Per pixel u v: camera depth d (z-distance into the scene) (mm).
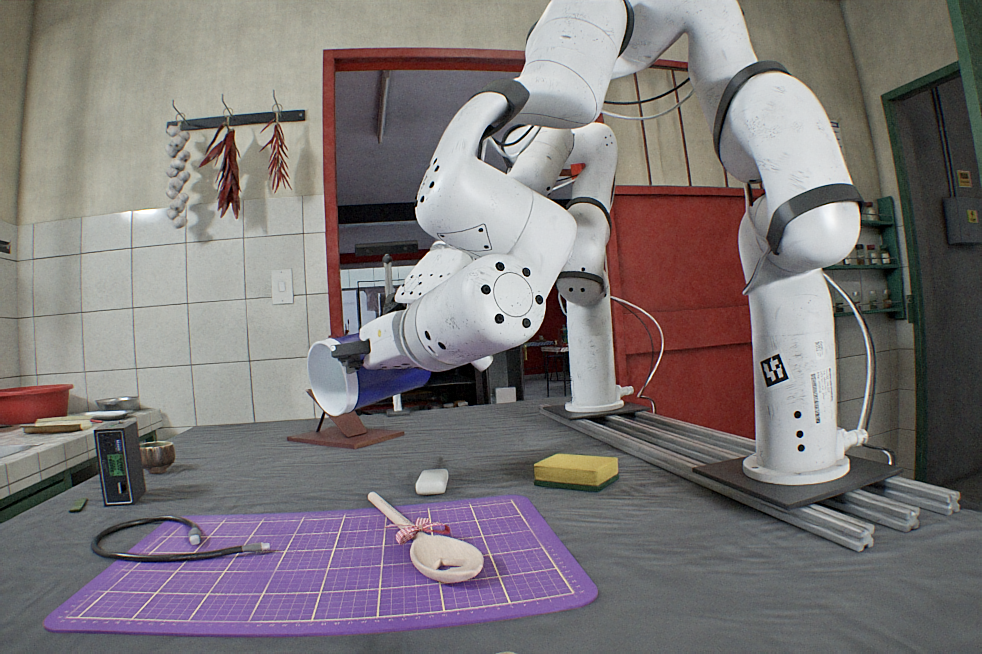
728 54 532
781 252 495
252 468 896
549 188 987
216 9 1722
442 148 442
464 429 1183
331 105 1804
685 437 823
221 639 338
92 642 315
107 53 1633
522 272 429
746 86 478
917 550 357
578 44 474
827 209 447
